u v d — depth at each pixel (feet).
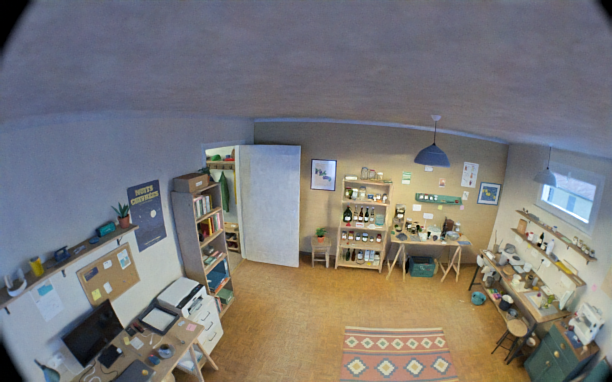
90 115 3.354
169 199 6.672
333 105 6.063
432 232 11.312
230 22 1.186
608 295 2.363
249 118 11.772
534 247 6.756
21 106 1.127
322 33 1.442
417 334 7.649
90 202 3.694
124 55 1.290
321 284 11.236
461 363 5.813
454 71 1.846
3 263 1.180
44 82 0.988
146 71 1.889
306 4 1.017
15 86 0.638
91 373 2.431
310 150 12.344
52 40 0.529
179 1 0.798
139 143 5.144
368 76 2.652
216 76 2.645
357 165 12.095
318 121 11.841
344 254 13.611
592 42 0.361
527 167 8.337
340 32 1.405
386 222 12.614
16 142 1.543
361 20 1.180
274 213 11.970
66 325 2.483
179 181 6.538
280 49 1.805
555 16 0.421
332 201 12.874
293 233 12.116
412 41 1.385
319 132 11.999
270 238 12.414
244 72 2.571
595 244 3.575
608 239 2.952
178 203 6.704
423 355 6.568
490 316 7.823
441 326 7.900
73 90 1.631
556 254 5.709
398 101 4.361
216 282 8.290
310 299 10.070
